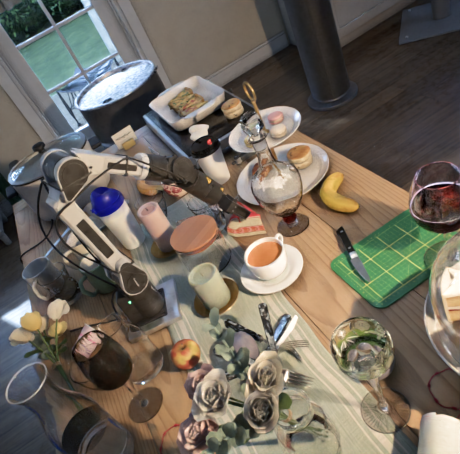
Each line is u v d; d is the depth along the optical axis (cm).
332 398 85.5
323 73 289.1
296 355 93.7
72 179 90.5
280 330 98.4
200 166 144.7
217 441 52.5
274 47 390.0
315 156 138.5
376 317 94.0
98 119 247.3
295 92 333.3
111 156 97.6
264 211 130.3
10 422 212.7
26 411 213.8
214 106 168.0
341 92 297.2
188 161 108.2
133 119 246.9
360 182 124.3
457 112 251.8
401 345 88.0
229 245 125.3
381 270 101.2
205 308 112.0
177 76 368.2
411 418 78.4
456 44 299.6
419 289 95.0
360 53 338.4
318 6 265.5
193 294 117.3
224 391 59.6
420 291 94.6
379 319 93.5
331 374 88.7
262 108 334.5
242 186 140.4
